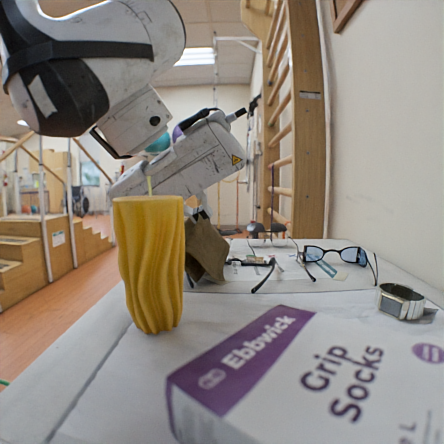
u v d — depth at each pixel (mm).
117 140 291
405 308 230
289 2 733
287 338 140
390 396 83
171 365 189
